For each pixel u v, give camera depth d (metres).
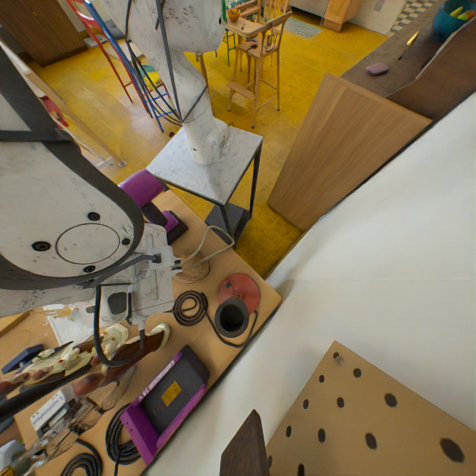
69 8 2.317
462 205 0.174
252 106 1.990
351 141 0.721
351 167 0.788
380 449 0.075
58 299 0.163
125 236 0.120
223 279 0.419
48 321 0.384
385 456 0.072
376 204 0.410
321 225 0.924
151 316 0.388
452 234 0.156
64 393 0.322
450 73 0.459
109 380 0.218
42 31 2.106
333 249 0.417
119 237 0.115
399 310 0.141
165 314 0.389
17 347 0.365
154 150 1.726
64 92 2.098
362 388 0.101
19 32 2.004
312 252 0.589
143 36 0.284
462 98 0.473
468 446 0.058
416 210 0.239
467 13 0.740
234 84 1.651
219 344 0.367
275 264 1.280
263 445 0.093
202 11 0.241
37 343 0.368
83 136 1.804
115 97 2.058
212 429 0.239
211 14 0.246
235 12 1.184
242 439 0.102
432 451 0.064
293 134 1.811
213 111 1.957
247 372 0.287
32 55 2.168
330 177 0.894
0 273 0.079
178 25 0.257
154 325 0.381
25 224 0.077
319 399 0.118
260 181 1.575
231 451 0.101
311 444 0.100
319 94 0.694
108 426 0.313
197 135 0.465
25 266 0.082
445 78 0.470
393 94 0.565
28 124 0.074
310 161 0.917
